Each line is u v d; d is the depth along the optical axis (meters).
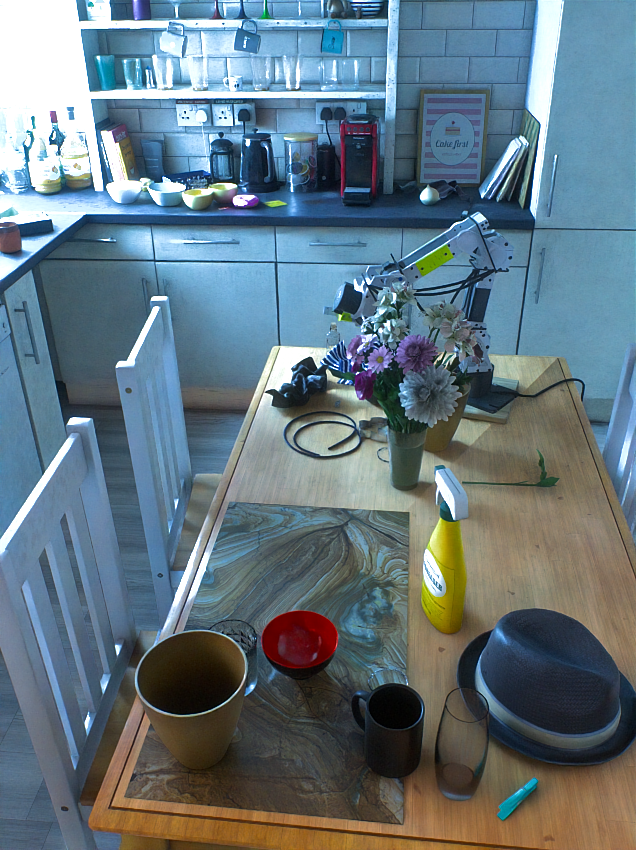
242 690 1.007
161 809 1.021
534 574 1.413
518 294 3.025
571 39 2.560
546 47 2.752
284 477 1.692
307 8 3.057
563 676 1.067
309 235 2.973
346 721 1.137
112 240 3.002
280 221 2.934
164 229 3.007
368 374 1.513
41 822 1.793
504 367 2.150
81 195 3.224
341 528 1.532
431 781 1.053
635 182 2.775
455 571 1.224
